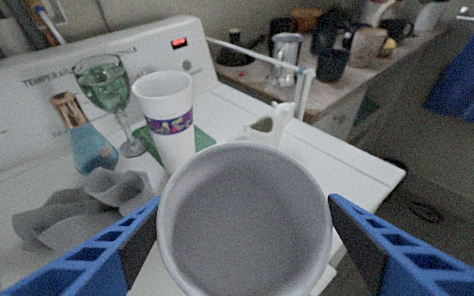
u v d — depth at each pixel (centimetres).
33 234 35.3
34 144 51.6
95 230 33.6
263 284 15.6
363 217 9.6
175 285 32.5
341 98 71.8
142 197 33.8
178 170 12.3
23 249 33.8
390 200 153.5
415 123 136.8
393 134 148.4
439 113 119.0
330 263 48.5
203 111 62.1
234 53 87.2
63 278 7.3
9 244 38.1
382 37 76.0
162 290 32.2
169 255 11.2
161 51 62.4
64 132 54.2
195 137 54.3
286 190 15.4
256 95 78.3
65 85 52.4
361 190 42.1
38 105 50.5
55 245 33.4
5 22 52.3
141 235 9.9
